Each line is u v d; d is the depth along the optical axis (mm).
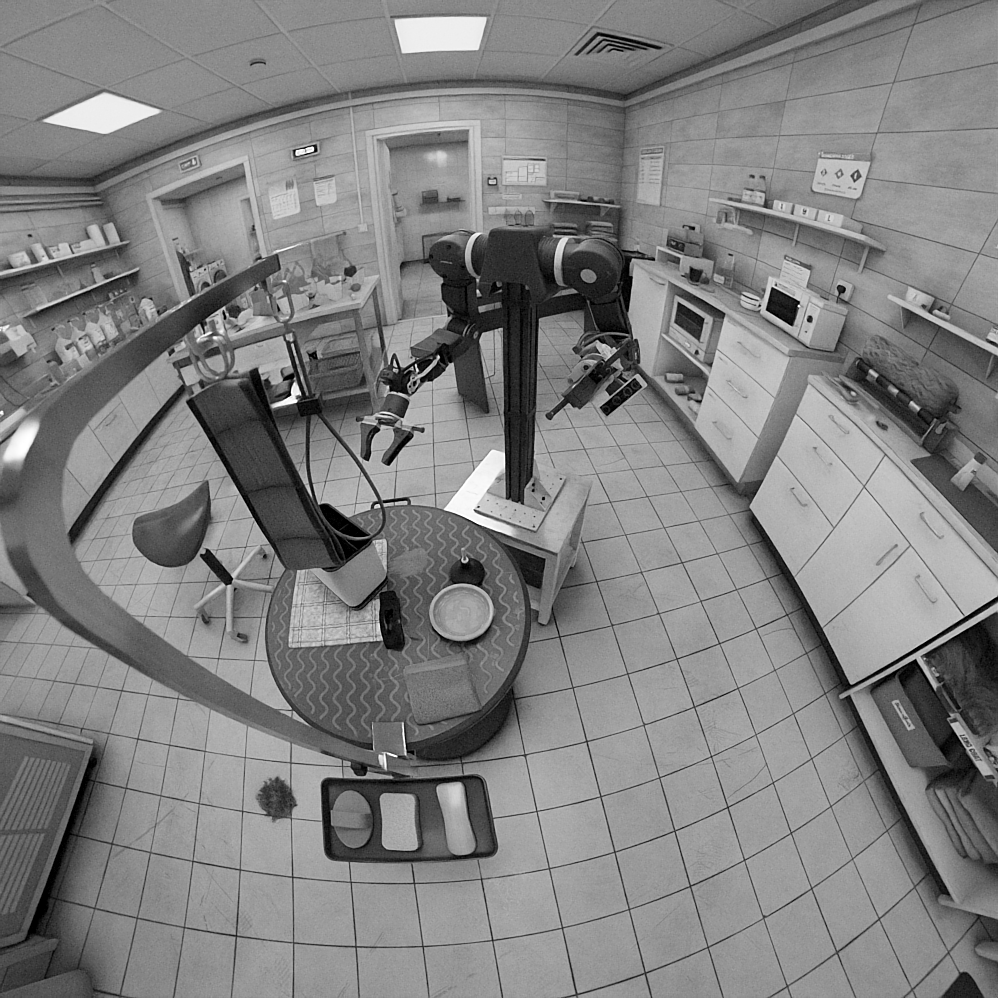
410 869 709
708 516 1718
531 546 1048
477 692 615
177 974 350
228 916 496
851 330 1166
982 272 533
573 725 1077
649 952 500
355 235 2873
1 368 1143
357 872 679
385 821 442
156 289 2497
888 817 604
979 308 577
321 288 1961
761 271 1643
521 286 696
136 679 997
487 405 2304
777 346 1249
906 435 842
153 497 1838
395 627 667
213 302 206
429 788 522
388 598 709
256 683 1111
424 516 915
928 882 427
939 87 417
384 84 1827
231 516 1729
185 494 1857
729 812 778
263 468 309
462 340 869
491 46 1364
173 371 2745
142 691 967
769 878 587
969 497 608
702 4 751
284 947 471
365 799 483
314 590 752
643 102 1968
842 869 541
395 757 493
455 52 1423
